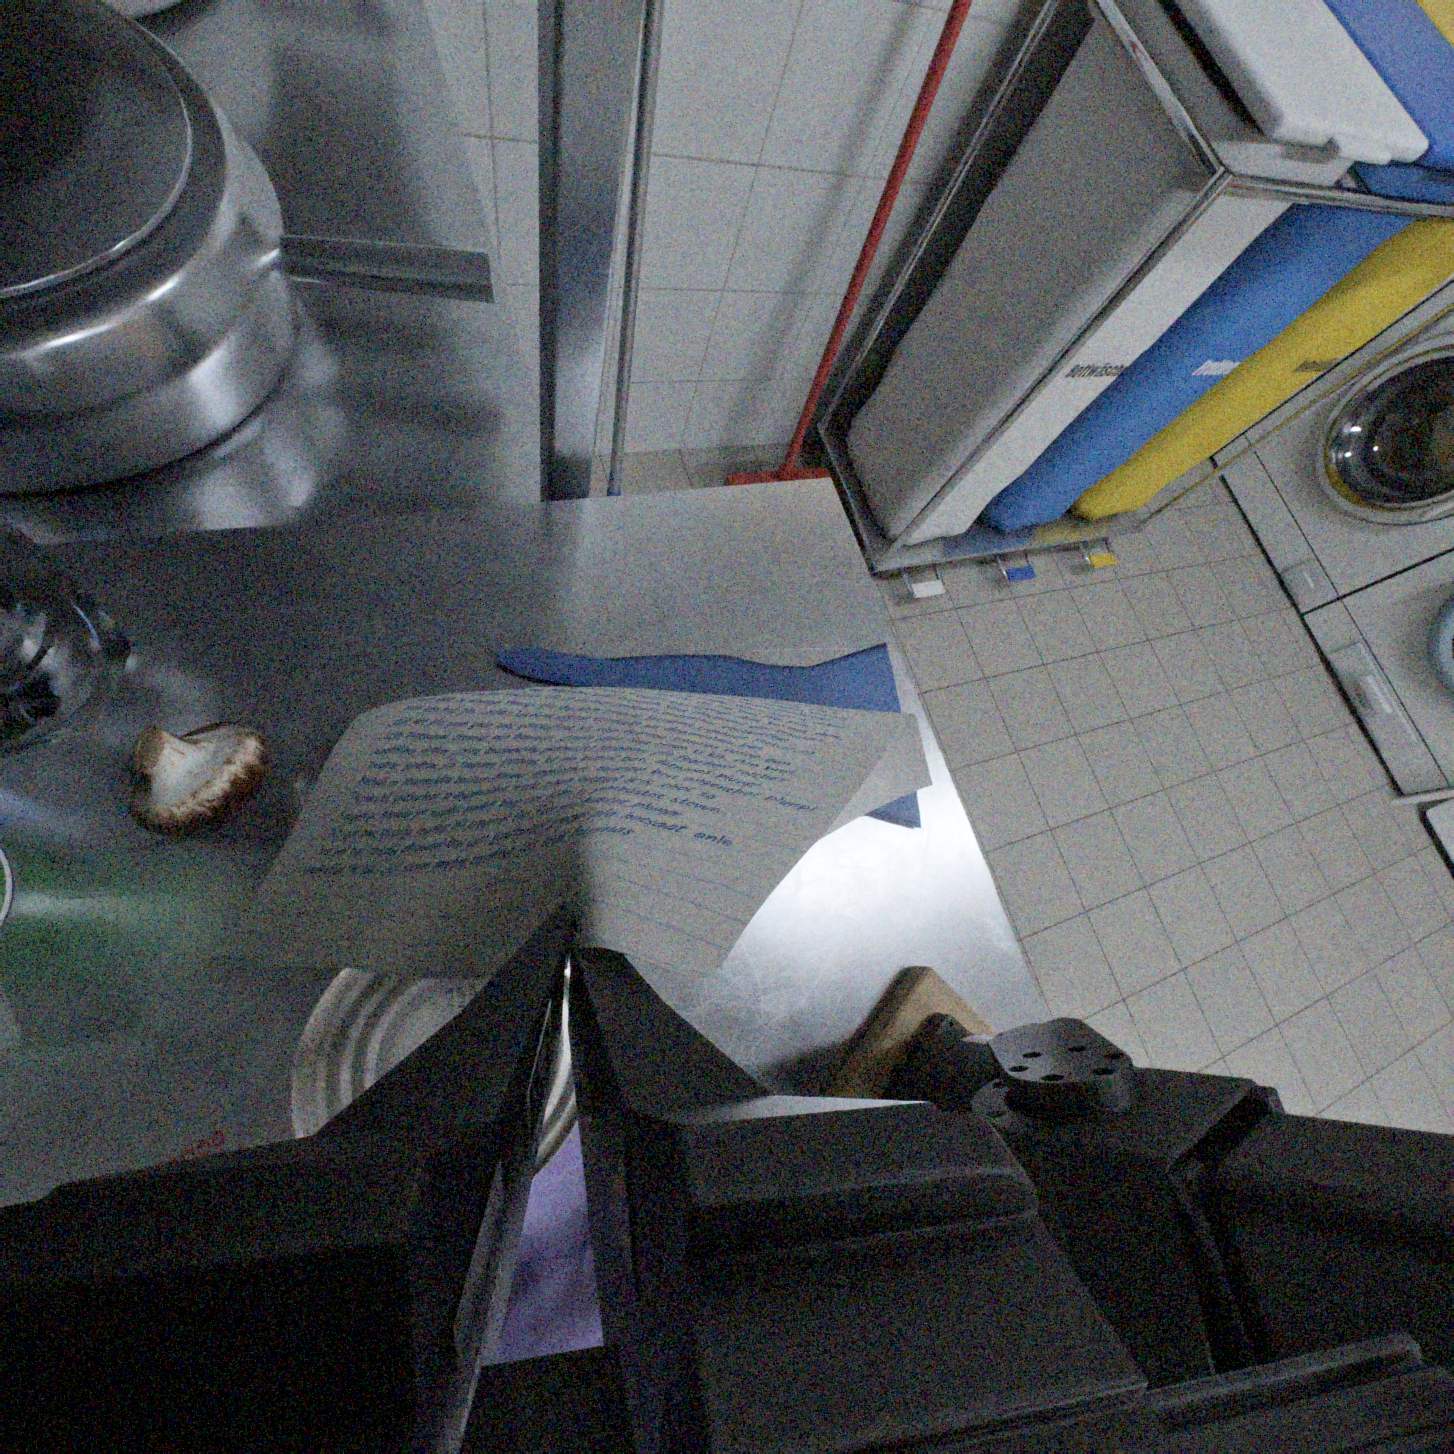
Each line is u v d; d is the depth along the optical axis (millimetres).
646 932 99
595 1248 83
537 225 946
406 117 480
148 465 340
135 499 344
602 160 204
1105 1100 167
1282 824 1674
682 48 800
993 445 1083
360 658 283
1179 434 1367
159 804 219
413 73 496
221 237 311
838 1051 287
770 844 130
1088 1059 184
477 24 724
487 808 184
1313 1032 1495
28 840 232
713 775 168
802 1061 281
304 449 379
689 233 1026
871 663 351
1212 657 1799
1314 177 768
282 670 272
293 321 383
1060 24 902
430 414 409
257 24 468
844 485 1473
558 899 128
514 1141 74
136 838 241
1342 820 1740
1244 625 1880
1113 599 1761
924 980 291
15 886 227
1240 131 703
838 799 158
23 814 234
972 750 1477
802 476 1446
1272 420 1905
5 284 263
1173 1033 1392
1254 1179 133
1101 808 1527
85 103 288
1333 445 1759
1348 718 1879
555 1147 163
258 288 332
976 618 1604
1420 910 1716
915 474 1293
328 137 454
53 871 231
